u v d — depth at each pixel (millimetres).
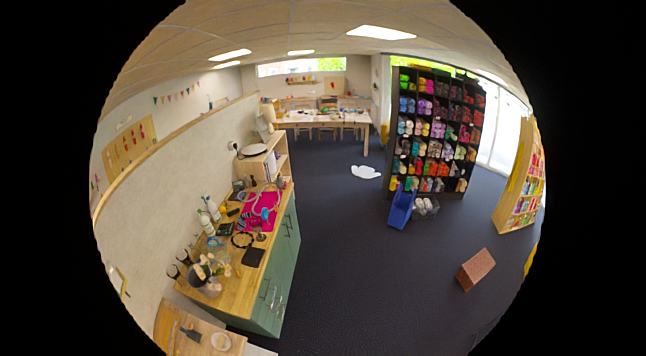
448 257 1790
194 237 1147
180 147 1002
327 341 1236
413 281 1646
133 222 608
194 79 3481
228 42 1436
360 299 1577
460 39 796
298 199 2883
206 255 1068
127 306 295
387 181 2665
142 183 695
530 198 1407
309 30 1545
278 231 1356
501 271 1314
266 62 5394
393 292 1586
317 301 1595
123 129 1740
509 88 1661
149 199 750
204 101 4105
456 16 366
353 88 5686
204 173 1288
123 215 536
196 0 253
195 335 546
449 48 1346
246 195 1593
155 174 798
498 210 1935
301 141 4714
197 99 3806
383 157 3847
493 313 862
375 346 1134
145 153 733
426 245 2001
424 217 2360
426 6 445
